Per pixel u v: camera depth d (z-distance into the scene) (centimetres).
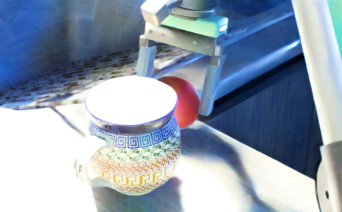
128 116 64.5
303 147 109.8
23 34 112.4
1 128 71.6
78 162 54.8
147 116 64.3
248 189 62.2
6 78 112.7
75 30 119.0
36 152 67.9
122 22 110.5
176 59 75.5
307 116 106.5
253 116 93.8
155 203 60.5
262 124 96.5
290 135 104.6
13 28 110.4
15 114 74.2
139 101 63.1
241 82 84.6
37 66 116.8
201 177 64.0
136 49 100.4
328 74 25.9
